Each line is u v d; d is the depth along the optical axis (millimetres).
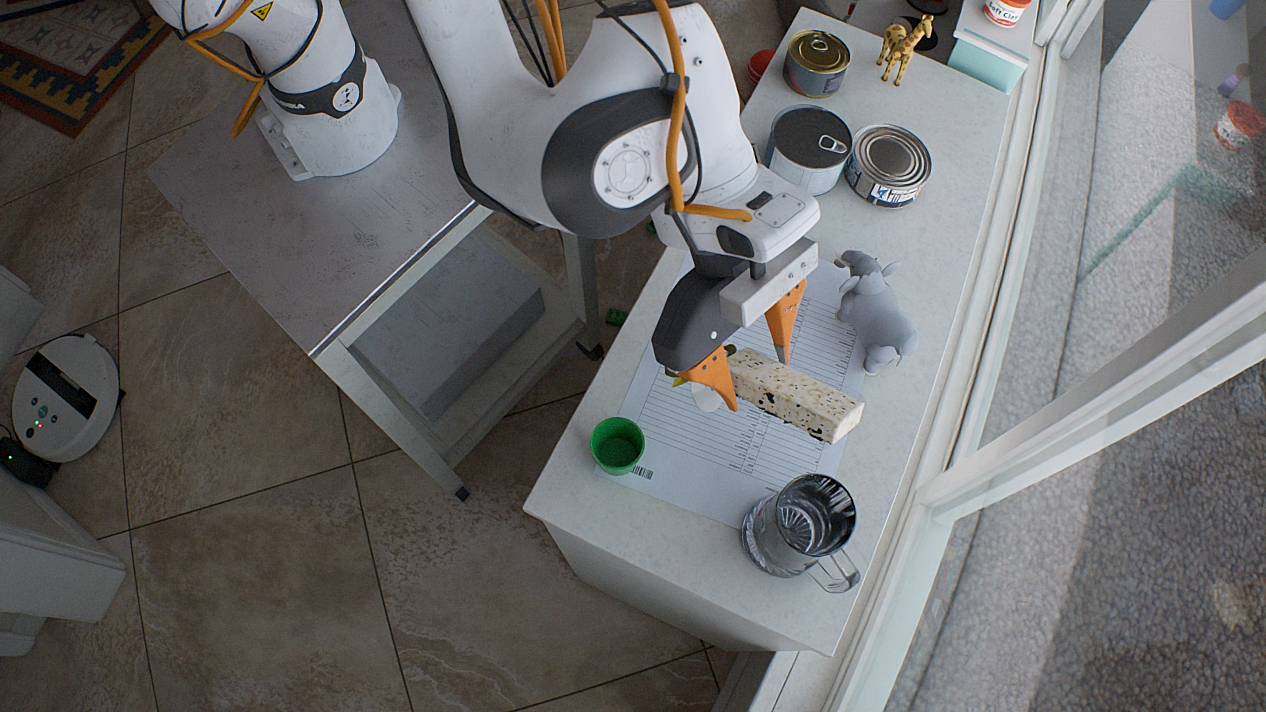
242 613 1424
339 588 1454
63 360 1557
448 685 1382
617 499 735
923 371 790
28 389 1525
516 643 1419
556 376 1643
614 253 1767
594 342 1577
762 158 901
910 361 795
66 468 1537
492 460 1567
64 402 1513
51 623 1386
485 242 1523
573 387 1633
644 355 795
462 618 1436
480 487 1544
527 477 1554
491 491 1541
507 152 457
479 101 495
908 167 851
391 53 956
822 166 826
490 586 1463
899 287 831
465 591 1458
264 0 599
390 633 1421
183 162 888
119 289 1734
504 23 483
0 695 1313
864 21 1422
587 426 765
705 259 559
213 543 1482
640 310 817
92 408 1541
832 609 691
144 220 1820
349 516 1515
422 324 1338
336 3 705
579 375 1644
